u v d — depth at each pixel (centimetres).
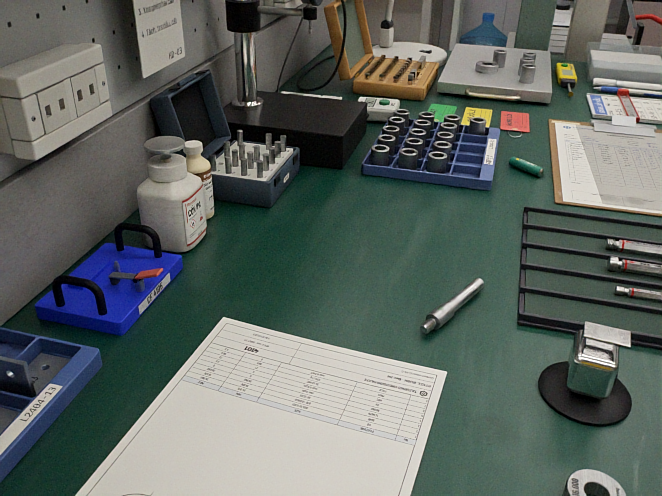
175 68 83.8
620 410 50.2
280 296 63.6
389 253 70.8
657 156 94.8
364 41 131.0
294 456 46.5
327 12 112.9
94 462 45.9
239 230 74.7
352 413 50.2
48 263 63.8
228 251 70.7
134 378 53.3
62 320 59.0
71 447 47.0
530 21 144.3
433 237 74.0
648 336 57.5
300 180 86.5
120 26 70.7
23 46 57.2
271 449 47.1
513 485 44.7
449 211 79.6
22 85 52.2
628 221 75.9
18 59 56.8
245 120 91.6
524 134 102.5
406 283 65.9
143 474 44.9
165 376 53.5
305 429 48.8
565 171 89.5
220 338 57.6
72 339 57.4
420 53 136.7
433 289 65.0
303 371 54.3
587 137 100.9
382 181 86.7
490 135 97.8
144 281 62.8
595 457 46.9
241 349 56.4
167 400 50.9
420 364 55.3
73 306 59.1
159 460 45.9
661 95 118.8
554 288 64.5
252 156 80.5
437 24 361.3
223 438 47.8
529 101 116.7
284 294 63.9
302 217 77.6
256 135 90.7
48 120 55.8
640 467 46.2
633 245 70.0
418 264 69.0
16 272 59.6
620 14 328.7
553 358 56.3
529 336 58.8
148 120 77.8
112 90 71.1
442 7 358.4
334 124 90.8
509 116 109.3
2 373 49.4
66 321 59.0
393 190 84.4
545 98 113.8
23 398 48.9
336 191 83.8
